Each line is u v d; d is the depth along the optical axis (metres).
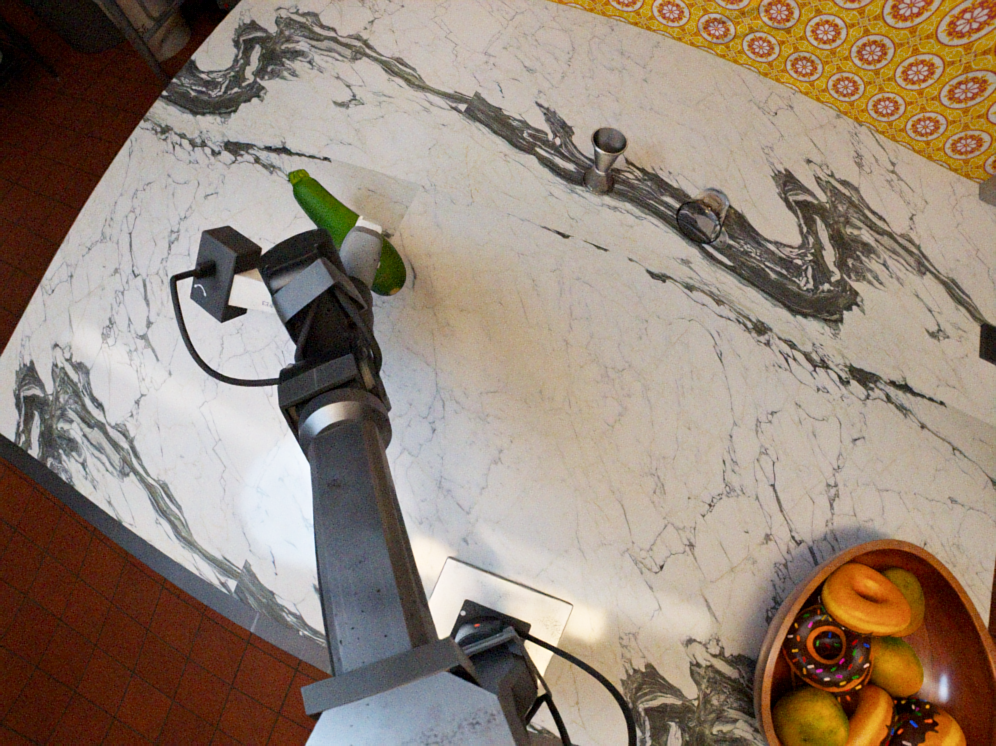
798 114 0.754
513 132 0.732
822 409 0.627
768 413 0.627
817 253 0.685
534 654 0.545
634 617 0.567
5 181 1.741
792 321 0.658
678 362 0.644
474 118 0.740
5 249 1.652
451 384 0.638
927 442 0.612
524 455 0.616
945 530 0.579
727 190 0.709
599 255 0.681
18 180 1.741
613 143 0.646
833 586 0.461
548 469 0.612
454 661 0.185
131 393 0.636
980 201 0.719
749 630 0.558
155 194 0.718
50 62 1.921
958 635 0.481
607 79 0.762
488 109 0.744
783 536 0.587
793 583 0.571
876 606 0.426
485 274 0.674
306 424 0.301
